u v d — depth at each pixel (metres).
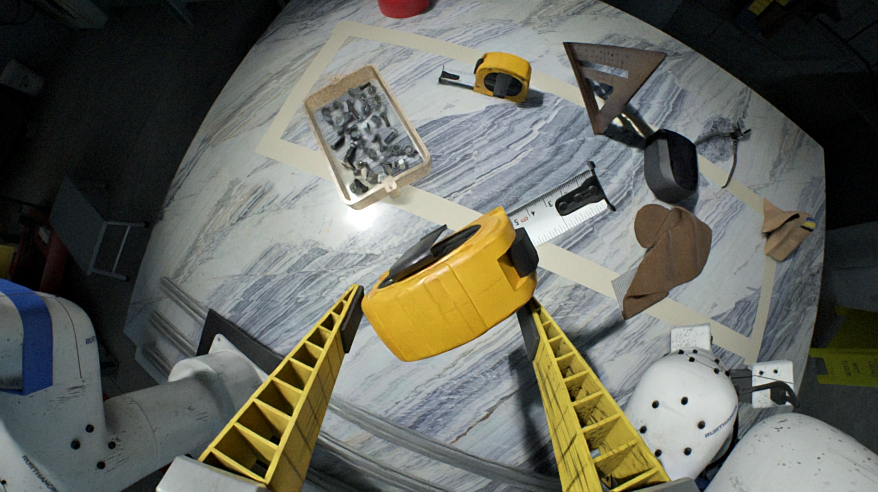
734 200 0.377
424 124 0.413
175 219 0.415
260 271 0.394
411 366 0.369
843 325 0.882
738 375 0.173
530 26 0.435
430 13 0.446
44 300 0.108
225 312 0.388
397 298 0.111
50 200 1.358
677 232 0.365
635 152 0.395
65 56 1.660
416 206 0.396
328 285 0.387
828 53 0.633
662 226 0.369
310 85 0.434
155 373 0.381
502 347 0.367
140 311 0.395
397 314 0.112
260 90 0.440
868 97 0.626
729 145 0.391
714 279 0.362
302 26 0.459
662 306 0.362
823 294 1.015
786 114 1.013
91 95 1.481
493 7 0.444
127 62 1.489
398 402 0.362
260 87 0.441
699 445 0.120
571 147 0.400
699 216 0.377
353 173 0.400
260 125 0.429
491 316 0.110
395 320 0.113
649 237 0.375
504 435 0.350
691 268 0.361
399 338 0.116
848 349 0.764
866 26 0.459
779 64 0.834
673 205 0.381
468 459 0.329
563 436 0.076
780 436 0.077
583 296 0.371
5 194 1.447
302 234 0.398
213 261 0.400
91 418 0.123
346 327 0.113
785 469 0.065
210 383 0.273
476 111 0.413
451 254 0.114
